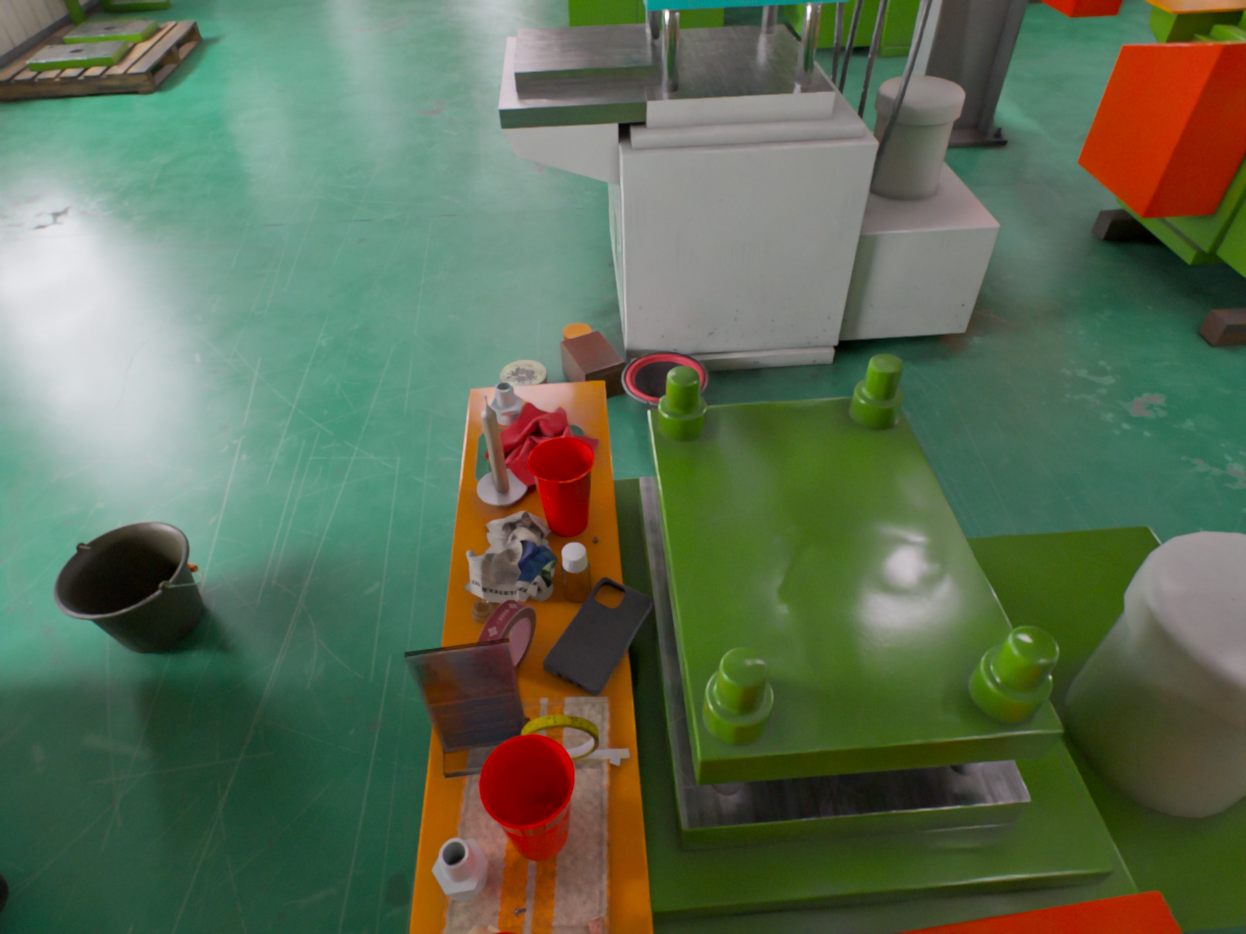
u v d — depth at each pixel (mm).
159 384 2952
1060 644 1363
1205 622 988
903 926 879
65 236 3829
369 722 1939
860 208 2539
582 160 2465
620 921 800
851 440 1091
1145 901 778
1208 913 1058
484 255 3595
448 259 3577
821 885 874
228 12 6711
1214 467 2503
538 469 1136
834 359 2963
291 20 6485
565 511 1120
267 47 5965
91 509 2490
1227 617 991
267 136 4688
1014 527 2343
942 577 917
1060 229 3640
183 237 3792
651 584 1107
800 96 2375
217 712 1968
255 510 2469
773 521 986
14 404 2886
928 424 2684
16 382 2983
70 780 1851
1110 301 3199
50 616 2194
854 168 2443
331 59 5717
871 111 4741
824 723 789
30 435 2758
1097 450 2572
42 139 4740
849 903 890
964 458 2560
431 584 2242
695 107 2376
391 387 2905
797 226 2567
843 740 776
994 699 772
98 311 3331
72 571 2025
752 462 1064
